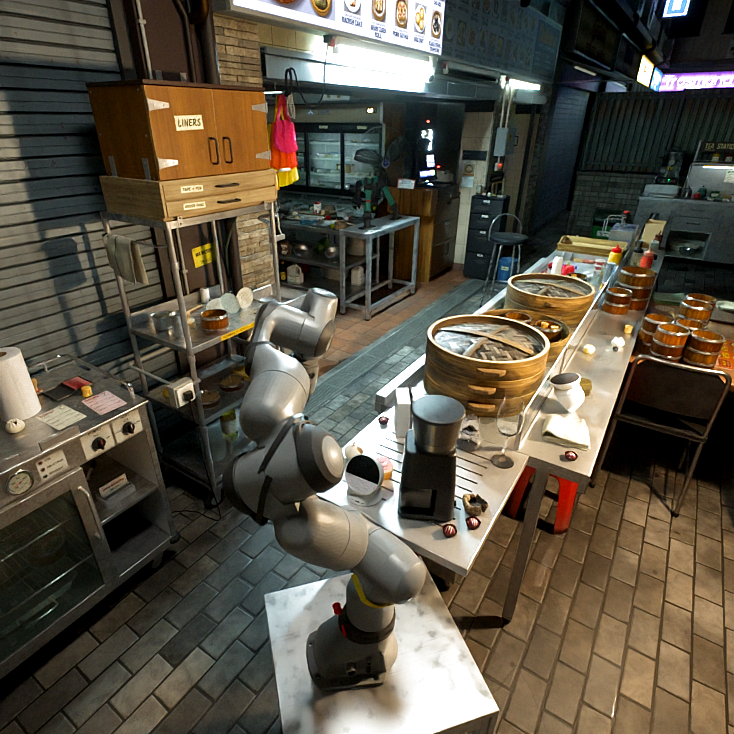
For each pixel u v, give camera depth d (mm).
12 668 1579
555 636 1852
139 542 2041
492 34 4471
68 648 1809
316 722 1011
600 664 1756
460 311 4995
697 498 2531
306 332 1059
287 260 5708
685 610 1952
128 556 1975
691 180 6490
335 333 4479
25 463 1445
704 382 2079
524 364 1605
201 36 2146
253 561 2168
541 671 1733
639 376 2234
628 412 2412
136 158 1740
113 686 1688
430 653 1141
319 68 2820
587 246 3645
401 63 3412
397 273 6044
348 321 4747
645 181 6834
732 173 6226
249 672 1730
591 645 1821
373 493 1310
